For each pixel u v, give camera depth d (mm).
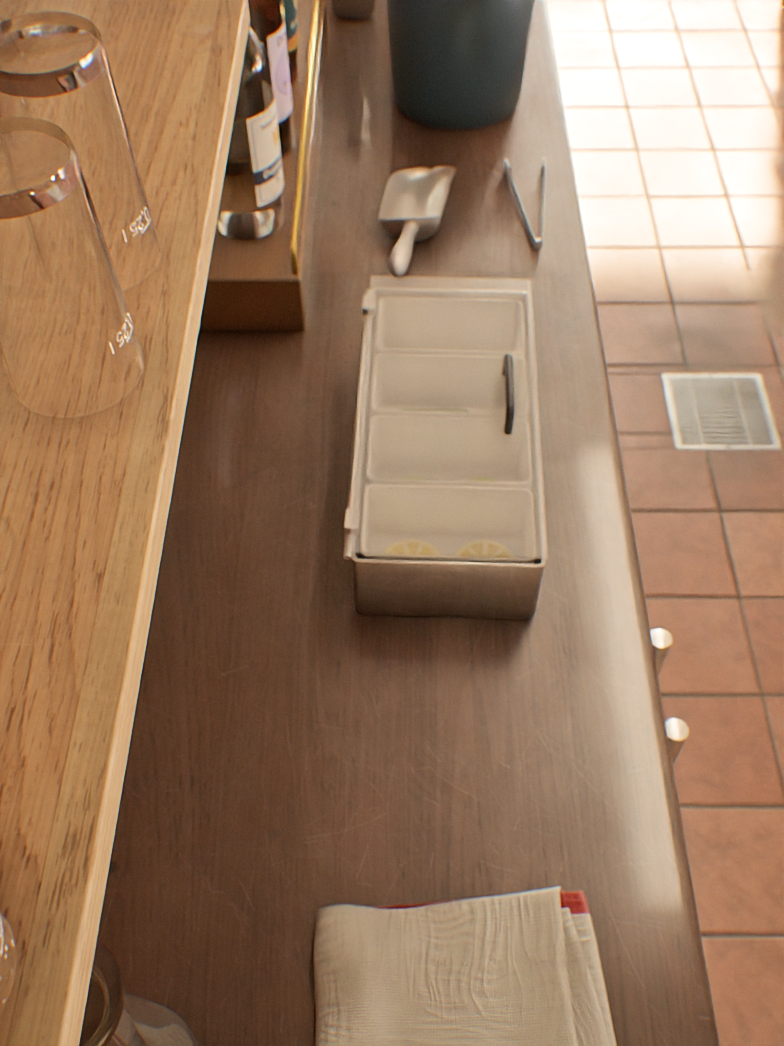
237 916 746
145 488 504
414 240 1189
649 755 818
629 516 959
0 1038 360
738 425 2234
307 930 740
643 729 831
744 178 2754
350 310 1125
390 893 755
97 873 399
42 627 458
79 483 506
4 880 392
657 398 2282
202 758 818
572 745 823
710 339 2393
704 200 2700
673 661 1893
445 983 710
